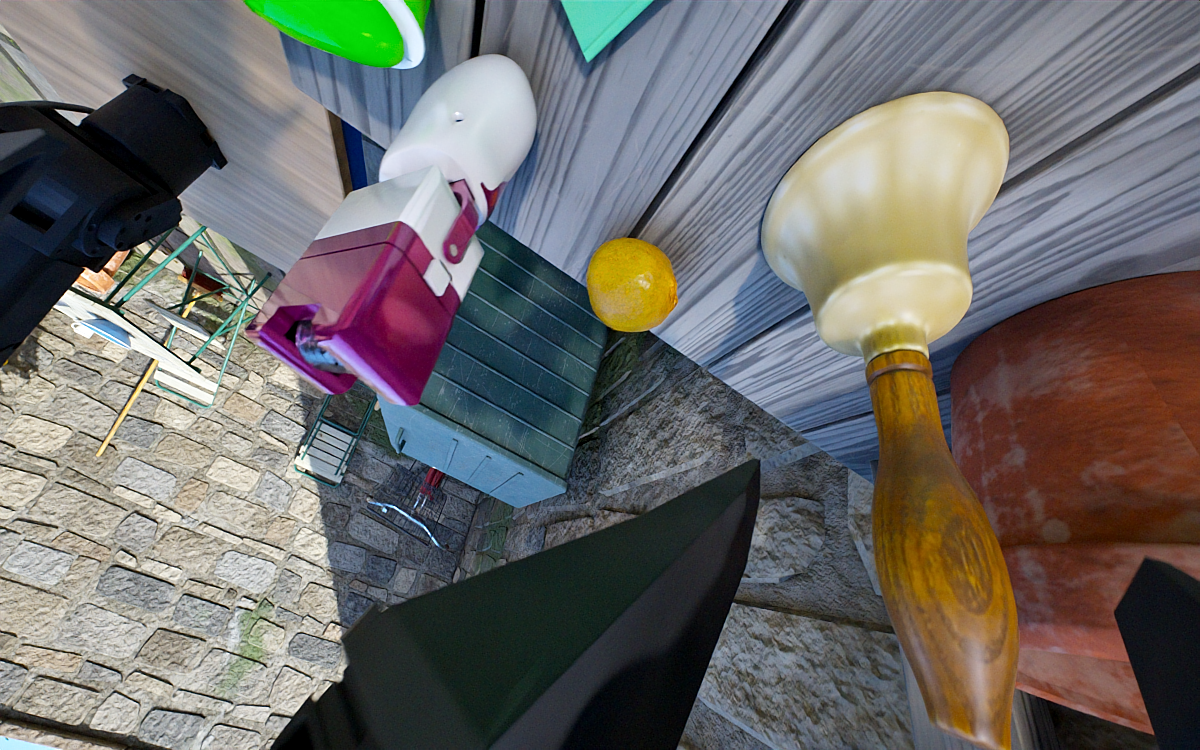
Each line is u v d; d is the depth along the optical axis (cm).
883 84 12.0
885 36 11.2
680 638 5.3
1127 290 13.7
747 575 43.2
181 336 287.1
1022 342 15.6
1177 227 12.4
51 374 249.7
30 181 9.9
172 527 250.8
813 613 35.3
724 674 41.0
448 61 16.1
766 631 38.3
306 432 301.8
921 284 11.1
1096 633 10.4
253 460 281.8
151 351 185.9
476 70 13.0
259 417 292.0
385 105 18.8
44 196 23.1
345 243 10.0
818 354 22.1
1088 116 11.1
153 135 28.1
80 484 239.0
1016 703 18.8
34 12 27.6
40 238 22.9
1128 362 12.6
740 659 39.7
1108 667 16.2
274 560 268.5
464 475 119.5
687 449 62.9
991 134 11.6
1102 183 12.1
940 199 11.6
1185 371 11.6
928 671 8.2
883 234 11.9
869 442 27.1
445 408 83.7
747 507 6.8
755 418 50.1
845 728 29.4
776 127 13.9
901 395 10.8
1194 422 10.9
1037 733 18.7
